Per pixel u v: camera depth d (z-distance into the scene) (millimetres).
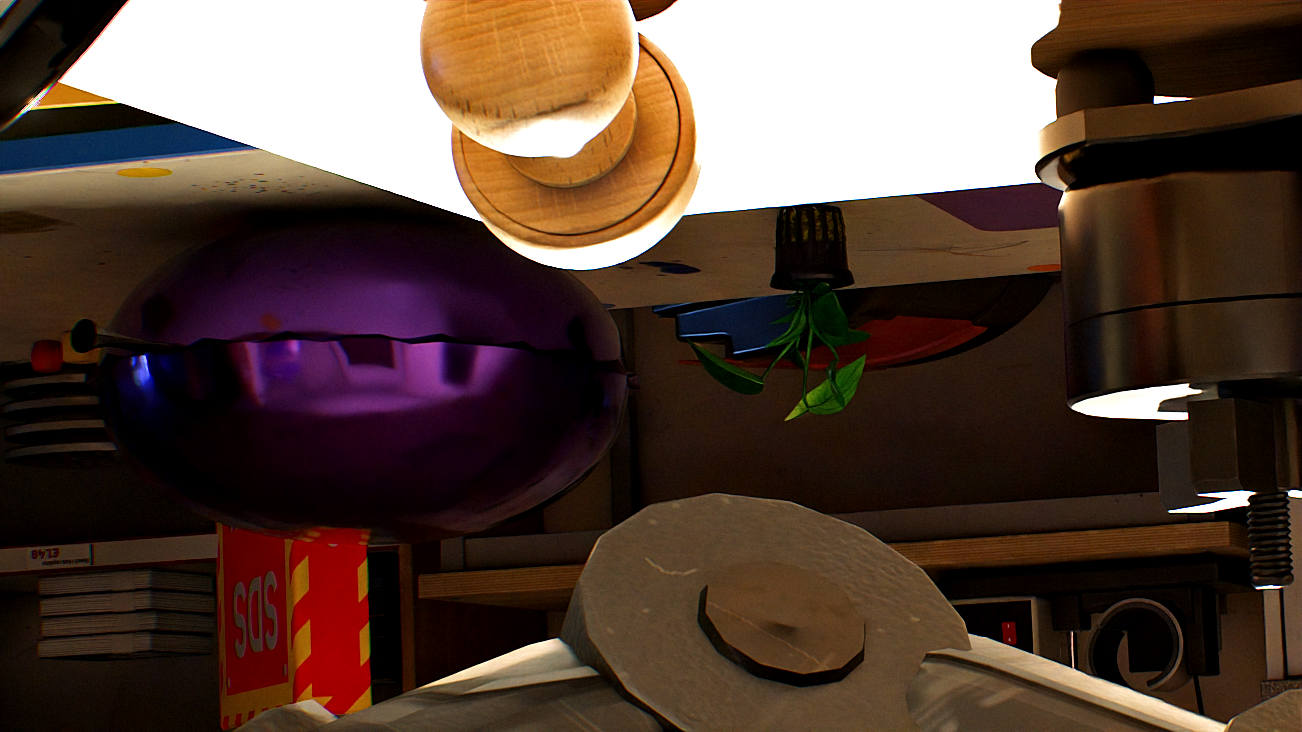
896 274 2872
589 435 2464
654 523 149
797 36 491
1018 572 4575
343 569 2697
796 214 2523
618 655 142
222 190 2365
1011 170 601
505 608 5014
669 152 466
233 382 2358
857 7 475
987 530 4372
